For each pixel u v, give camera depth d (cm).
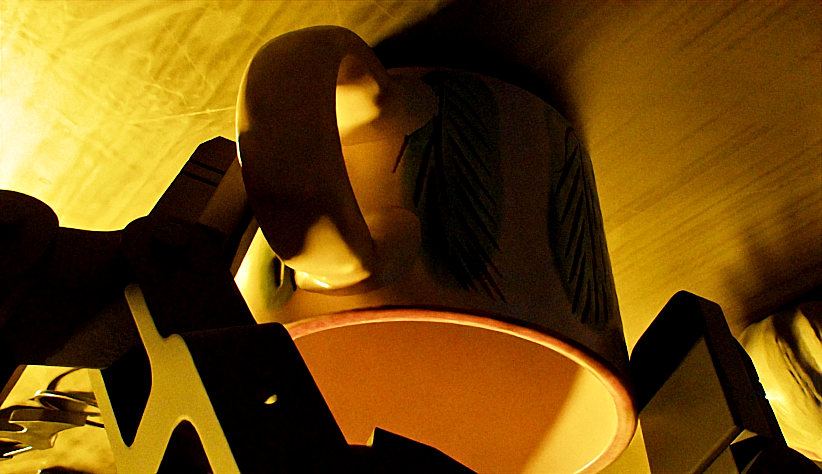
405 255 13.5
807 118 18.8
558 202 15.6
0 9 17.2
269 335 9.1
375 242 12.9
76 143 20.1
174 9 17.0
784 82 18.0
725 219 21.5
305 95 11.5
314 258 12.1
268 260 14.9
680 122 18.9
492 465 19.1
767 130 19.1
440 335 21.8
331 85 11.7
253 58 12.5
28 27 17.5
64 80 18.6
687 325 14.7
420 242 13.7
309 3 16.8
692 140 19.4
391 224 13.8
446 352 21.4
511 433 19.3
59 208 22.0
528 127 16.6
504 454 19.1
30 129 19.8
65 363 10.6
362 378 20.6
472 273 13.4
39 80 18.6
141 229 10.4
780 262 22.8
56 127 19.7
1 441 32.9
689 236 22.1
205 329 9.4
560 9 16.7
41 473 34.7
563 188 16.1
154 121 19.4
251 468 7.6
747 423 12.5
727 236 22.0
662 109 18.6
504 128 16.2
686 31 17.0
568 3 16.6
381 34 17.3
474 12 16.8
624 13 16.7
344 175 11.6
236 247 11.3
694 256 22.7
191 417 8.4
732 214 21.3
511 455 19.0
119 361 10.8
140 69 18.2
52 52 18.0
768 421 13.5
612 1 16.5
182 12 17.0
